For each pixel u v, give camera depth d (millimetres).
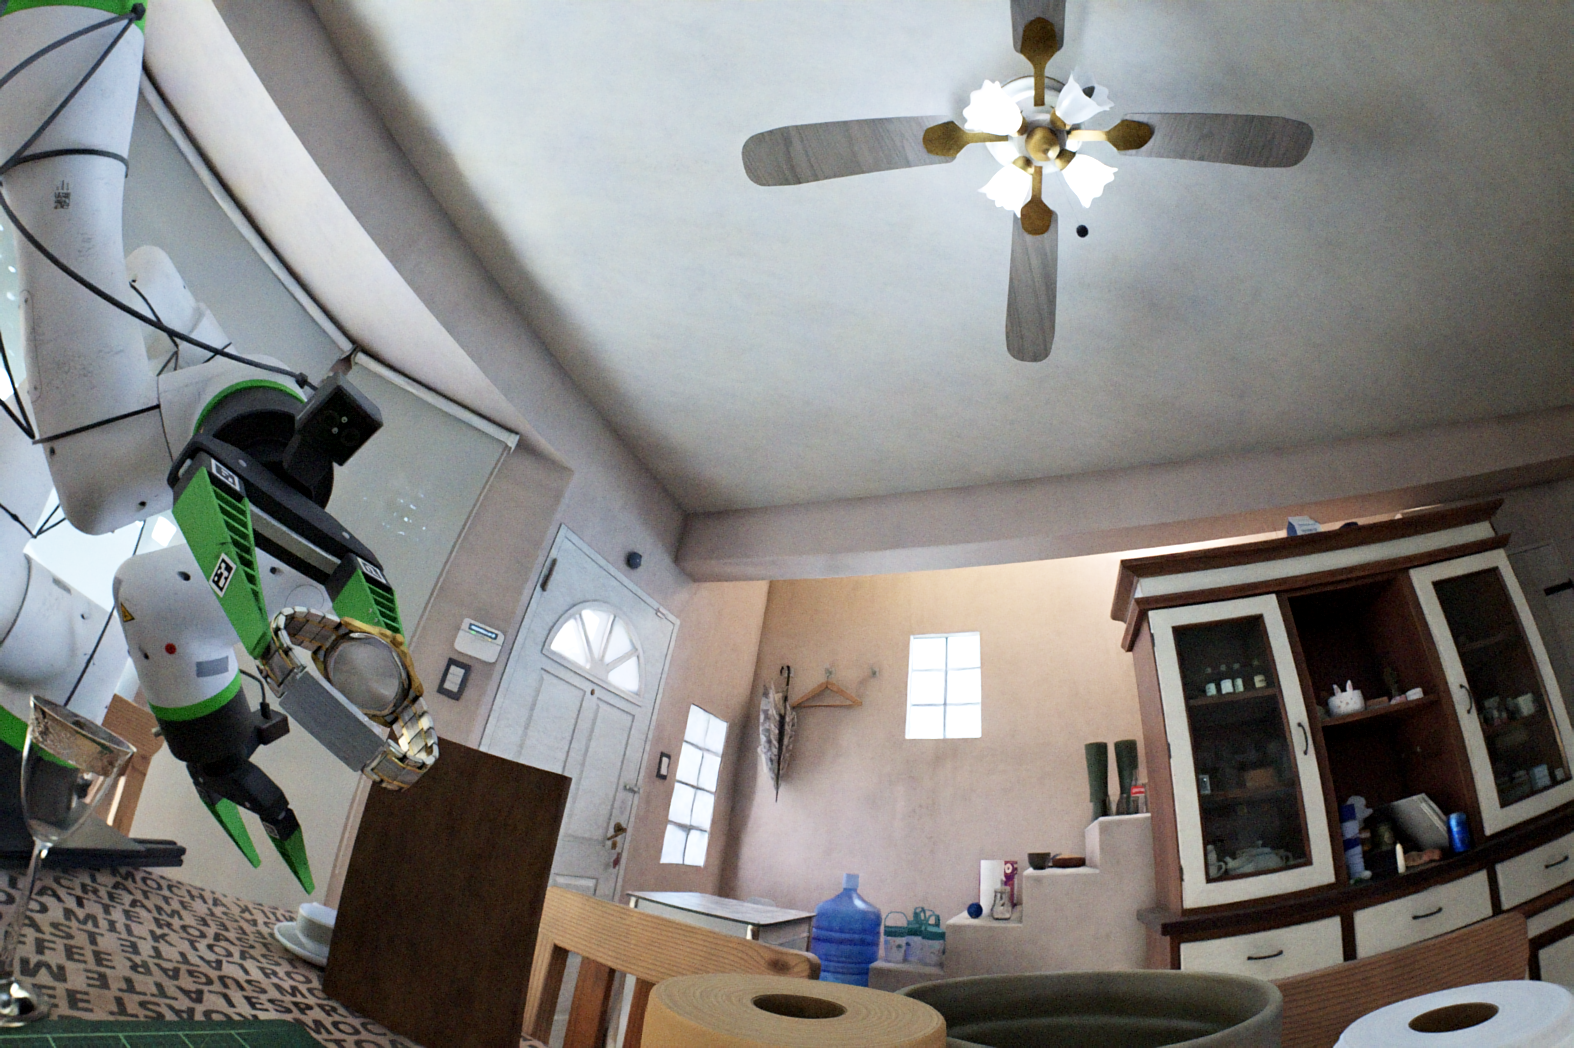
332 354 1521
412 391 1702
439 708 1393
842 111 1297
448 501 1668
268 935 321
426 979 333
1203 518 2038
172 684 251
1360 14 870
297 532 232
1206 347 1758
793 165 1162
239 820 331
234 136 932
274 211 1149
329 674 177
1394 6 821
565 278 1743
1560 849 684
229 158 981
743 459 2447
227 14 678
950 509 2415
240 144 956
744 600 3280
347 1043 225
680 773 2410
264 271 1246
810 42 1162
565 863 1620
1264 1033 159
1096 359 1858
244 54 765
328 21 972
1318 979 324
